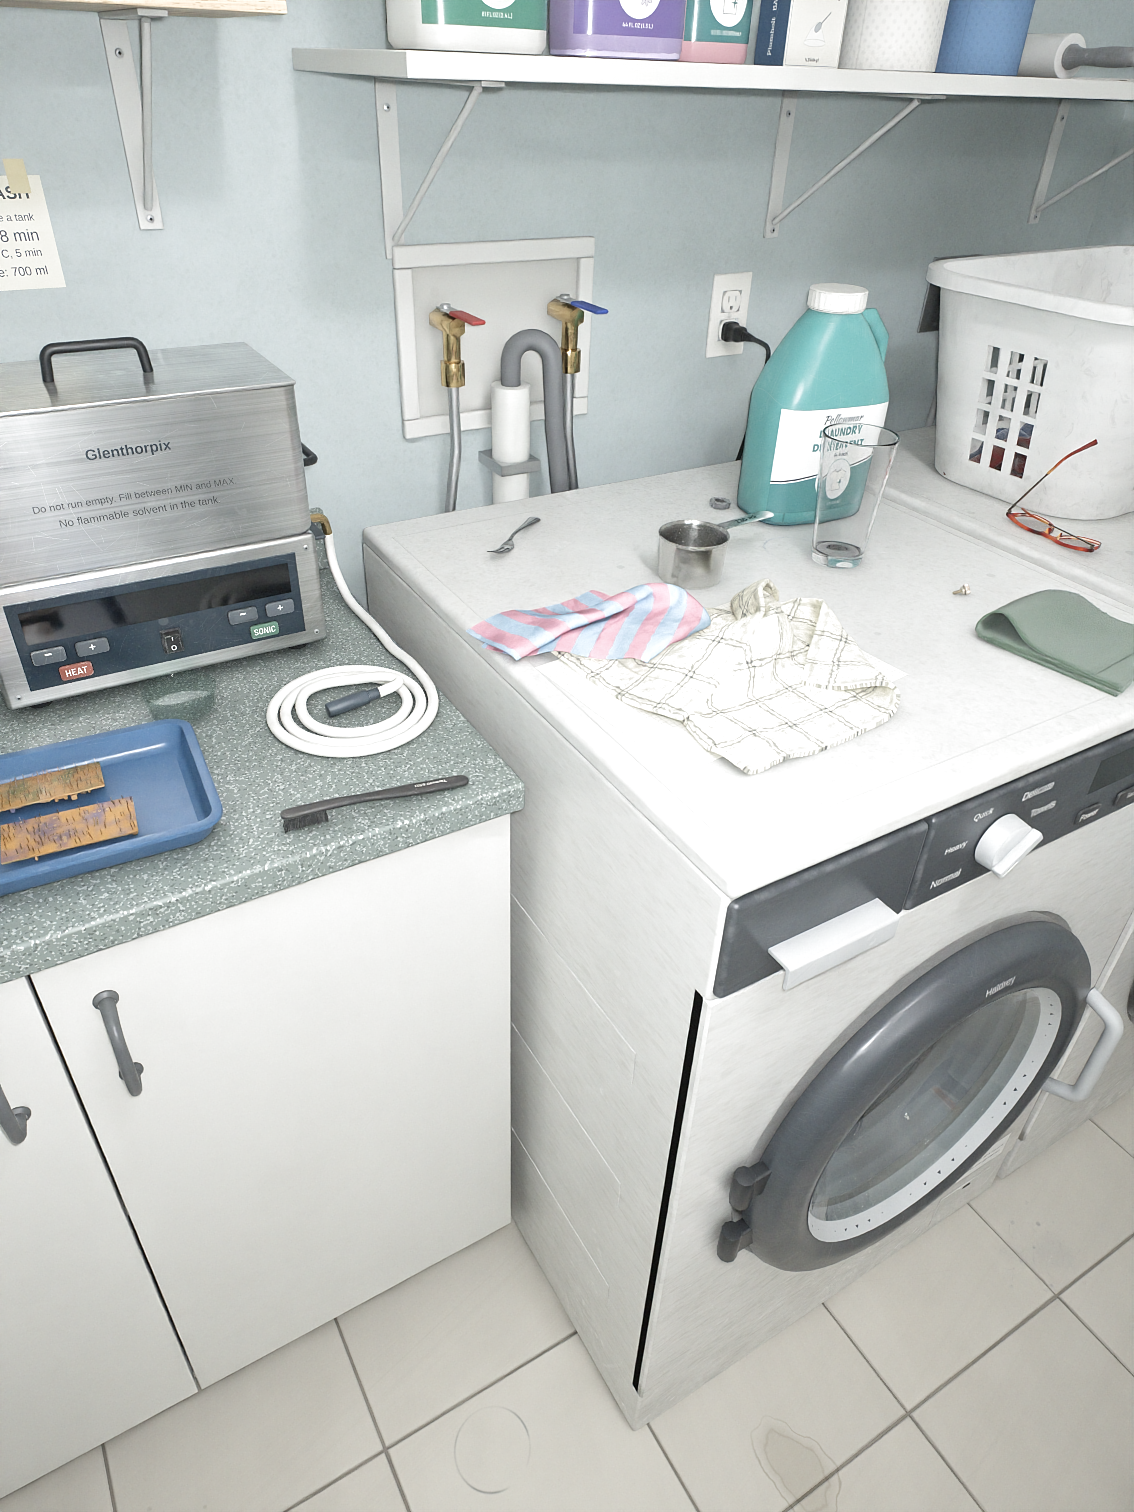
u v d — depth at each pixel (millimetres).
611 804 833
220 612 1028
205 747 953
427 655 1129
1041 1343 1384
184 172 1016
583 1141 1119
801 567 1152
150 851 813
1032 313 1207
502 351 1258
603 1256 1172
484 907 1017
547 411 1283
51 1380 1050
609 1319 1217
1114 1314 1419
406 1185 1209
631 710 883
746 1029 834
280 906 874
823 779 806
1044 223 1685
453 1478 1228
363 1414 1284
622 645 931
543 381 1268
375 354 1213
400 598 1155
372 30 1037
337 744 951
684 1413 1297
